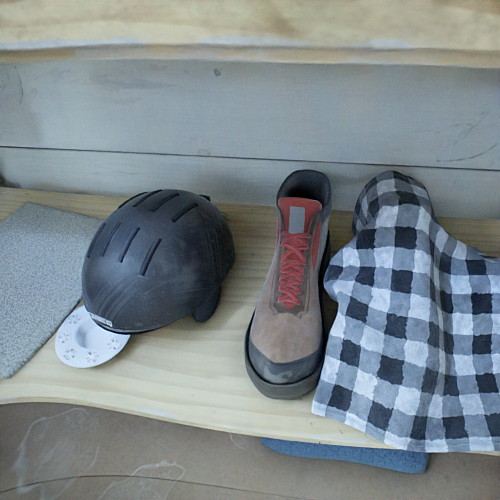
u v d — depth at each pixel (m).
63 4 0.169
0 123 0.752
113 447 0.652
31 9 0.171
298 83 0.636
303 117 0.670
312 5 0.159
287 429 0.421
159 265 0.461
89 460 0.640
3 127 0.757
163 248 0.469
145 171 0.775
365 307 0.470
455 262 0.540
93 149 0.760
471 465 0.622
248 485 0.605
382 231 0.486
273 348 0.443
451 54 0.174
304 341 0.455
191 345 0.512
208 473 0.619
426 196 0.523
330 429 0.421
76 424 0.684
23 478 0.641
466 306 0.504
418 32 0.161
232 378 0.474
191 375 0.476
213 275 0.513
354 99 0.641
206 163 0.748
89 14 0.171
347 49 0.169
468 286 0.515
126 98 0.688
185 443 0.660
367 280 0.492
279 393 0.428
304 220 0.507
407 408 0.400
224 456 0.643
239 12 0.164
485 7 0.152
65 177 0.810
